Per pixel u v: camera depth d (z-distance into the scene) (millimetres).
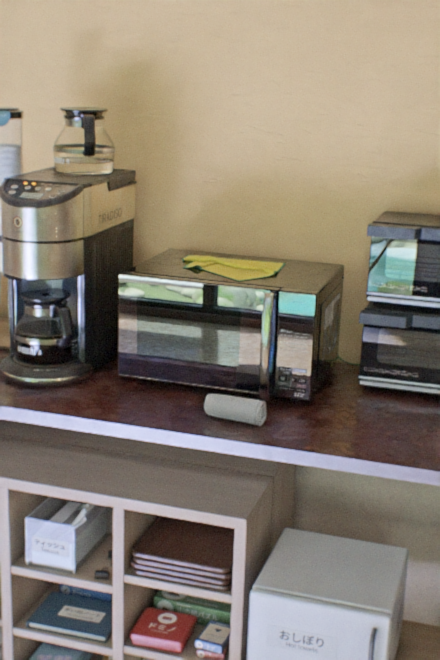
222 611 2415
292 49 2386
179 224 2588
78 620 2445
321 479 2655
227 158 2503
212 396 2119
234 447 2009
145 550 2316
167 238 2608
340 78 2370
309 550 2300
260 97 2439
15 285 2350
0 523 2359
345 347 2540
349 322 2519
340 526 2674
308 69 2387
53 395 2229
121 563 2286
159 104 2520
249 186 2505
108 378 2353
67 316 2255
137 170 2584
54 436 2571
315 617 2091
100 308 2382
